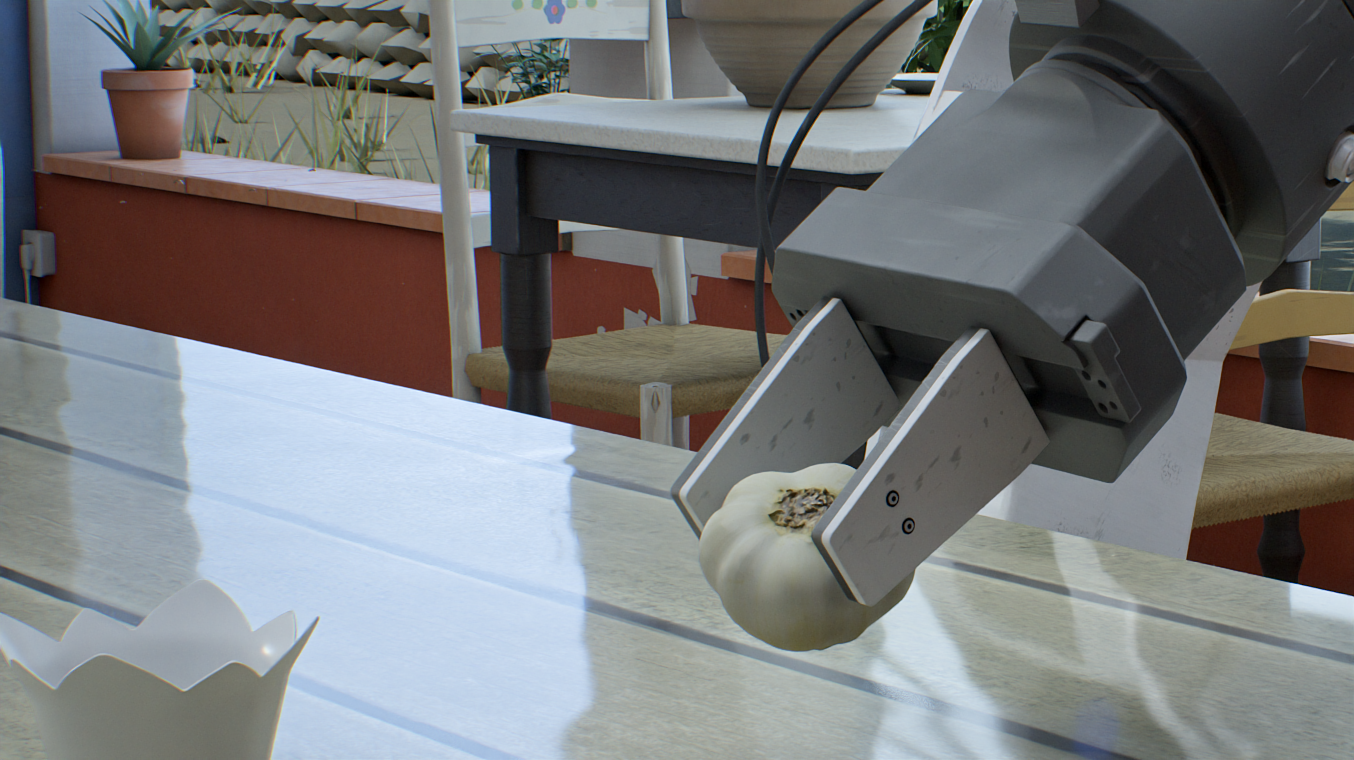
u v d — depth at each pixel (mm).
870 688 816
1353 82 748
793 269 752
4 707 789
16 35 5879
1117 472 706
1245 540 3592
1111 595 928
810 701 802
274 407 1262
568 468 1130
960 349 698
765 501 709
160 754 631
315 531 1014
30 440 1180
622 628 881
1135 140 713
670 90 3924
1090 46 744
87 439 1183
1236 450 3089
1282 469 2952
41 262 5885
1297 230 754
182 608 682
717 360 3684
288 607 904
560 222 3798
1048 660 847
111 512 1042
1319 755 754
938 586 938
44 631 872
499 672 830
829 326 740
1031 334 690
